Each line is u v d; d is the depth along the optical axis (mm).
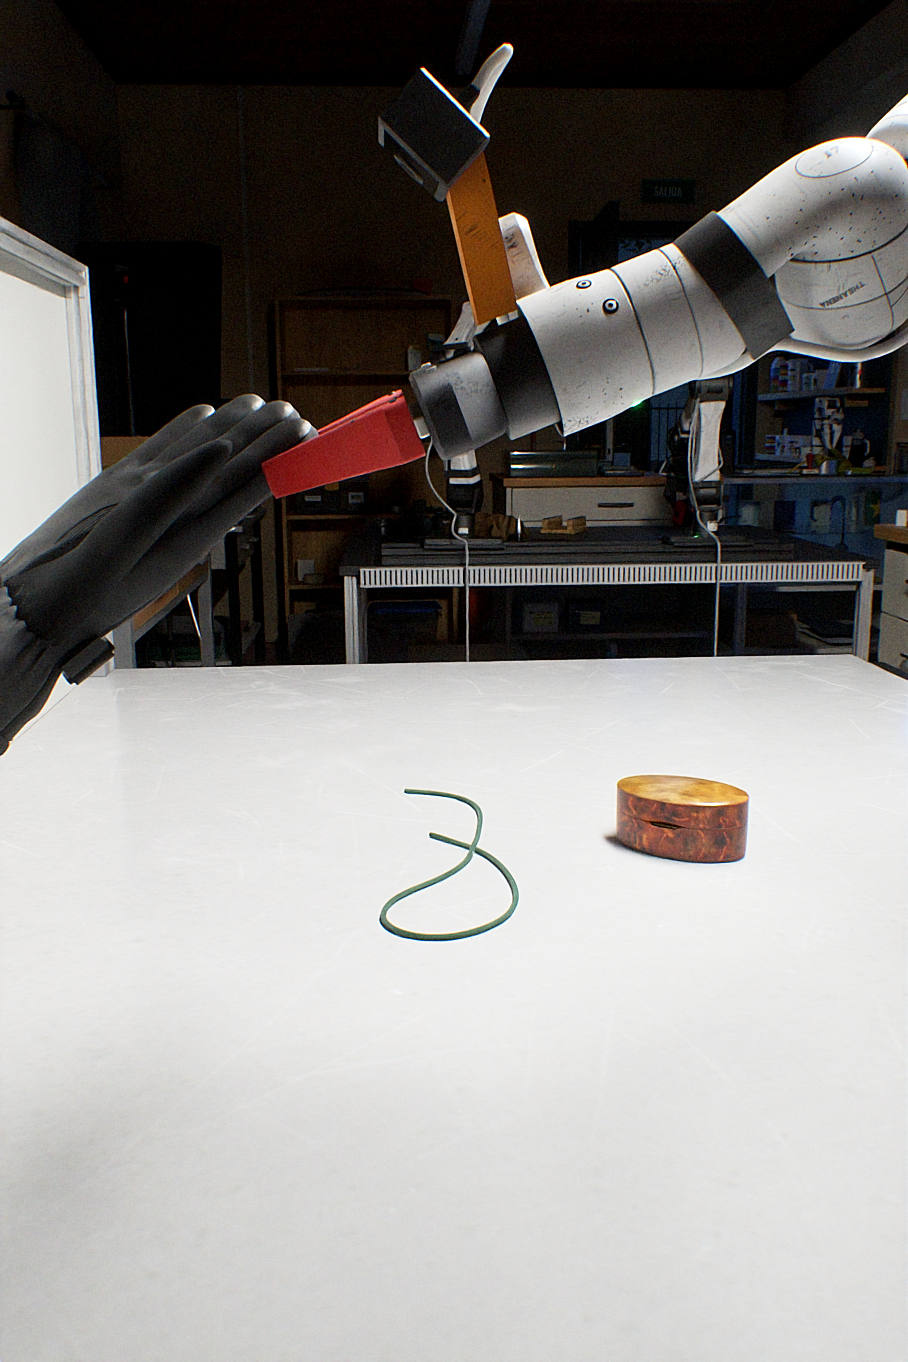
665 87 5497
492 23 4750
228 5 4531
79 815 1159
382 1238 550
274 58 5176
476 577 2858
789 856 1034
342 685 1738
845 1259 534
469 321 2862
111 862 1032
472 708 1589
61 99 4402
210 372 4045
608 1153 613
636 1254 538
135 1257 539
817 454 4273
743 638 4030
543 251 5625
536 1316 501
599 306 599
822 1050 713
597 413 622
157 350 3853
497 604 4482
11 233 1378
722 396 2877
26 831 1114
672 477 3280
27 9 3983
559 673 1811
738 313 601
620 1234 552
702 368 622
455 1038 730
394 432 590
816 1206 570
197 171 5462
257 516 5306
